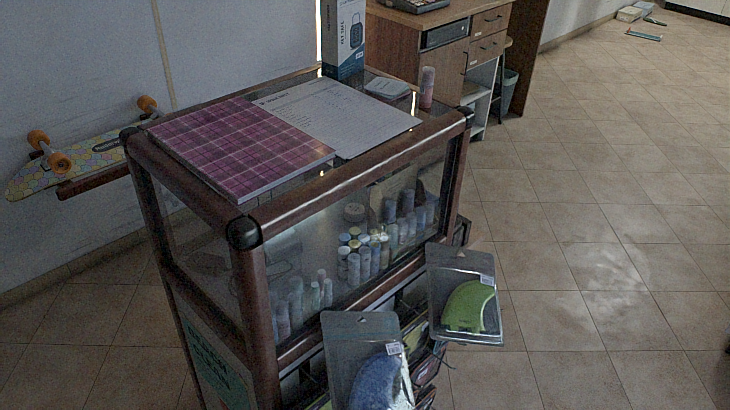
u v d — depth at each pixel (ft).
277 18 8.090
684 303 7.461
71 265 7.424
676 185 9.921
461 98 9.941
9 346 6.485
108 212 7.503
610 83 13.702
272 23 8.066
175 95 7.428
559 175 10.057
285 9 8.119
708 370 6.535
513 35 11.244
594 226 8.830
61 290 7.279
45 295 7.193
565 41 16.183
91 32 6.214
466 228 4.847
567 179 9.955
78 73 6.323
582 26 16.689
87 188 5.969
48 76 6.087
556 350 6.742
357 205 4.345
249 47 7.965
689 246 8.485
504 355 6.658
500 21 9.267
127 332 6.745
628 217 9.062
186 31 7.102
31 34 5.753
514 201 9.330
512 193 9.525
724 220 9.081
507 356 6.647
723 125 12.026
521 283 7.699
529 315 7.207
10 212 6.478
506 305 7.344
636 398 6.195
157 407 5.914
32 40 5.788
